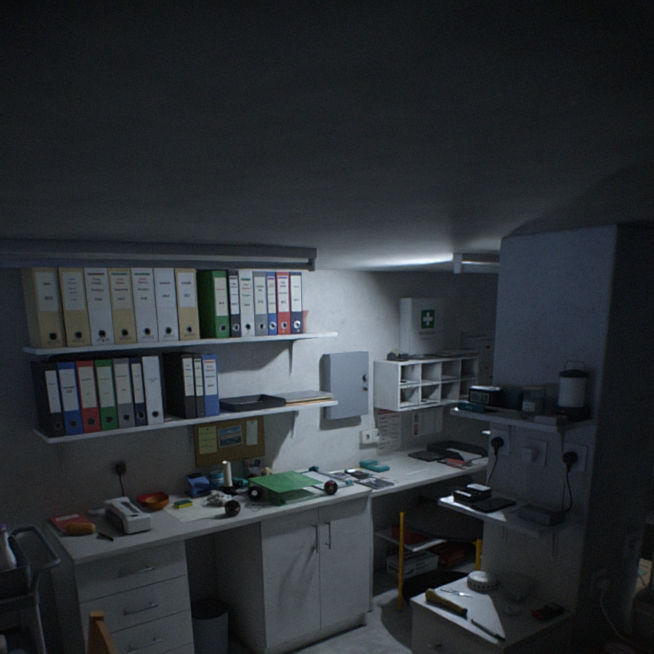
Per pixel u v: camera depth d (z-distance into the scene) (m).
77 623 2.649
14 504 2.860
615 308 1.714
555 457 1.922
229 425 3.394
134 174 0.932
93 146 0.765
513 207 1.343
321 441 3.800
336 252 2.402
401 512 3.552
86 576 2.533
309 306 3.538
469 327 4.322
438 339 4.021
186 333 2.841
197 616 3.338
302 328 3.191
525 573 2.100
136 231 1.603
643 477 2.023
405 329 3.906
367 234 1.813
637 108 0.652
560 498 1.932
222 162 0.873
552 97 0.616
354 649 3.319
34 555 2.964
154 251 1.883
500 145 0.808
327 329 3.643
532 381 1.945
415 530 3.296
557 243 1.788
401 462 4.088
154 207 1.239
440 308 3.971
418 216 1.460
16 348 2.720
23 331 2.721
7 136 0.705
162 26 0.443
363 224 1.586
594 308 1.729
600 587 1.965
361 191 1.124
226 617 3.211
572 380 1.729
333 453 3.875
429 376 3.997
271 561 3.057
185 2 0.408
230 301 2.929
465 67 0.535
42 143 0.741
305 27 0.451
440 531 3.234
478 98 0.618
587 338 1.763
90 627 1.759
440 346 4.045
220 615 3.345
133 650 2.682
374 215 1.430
